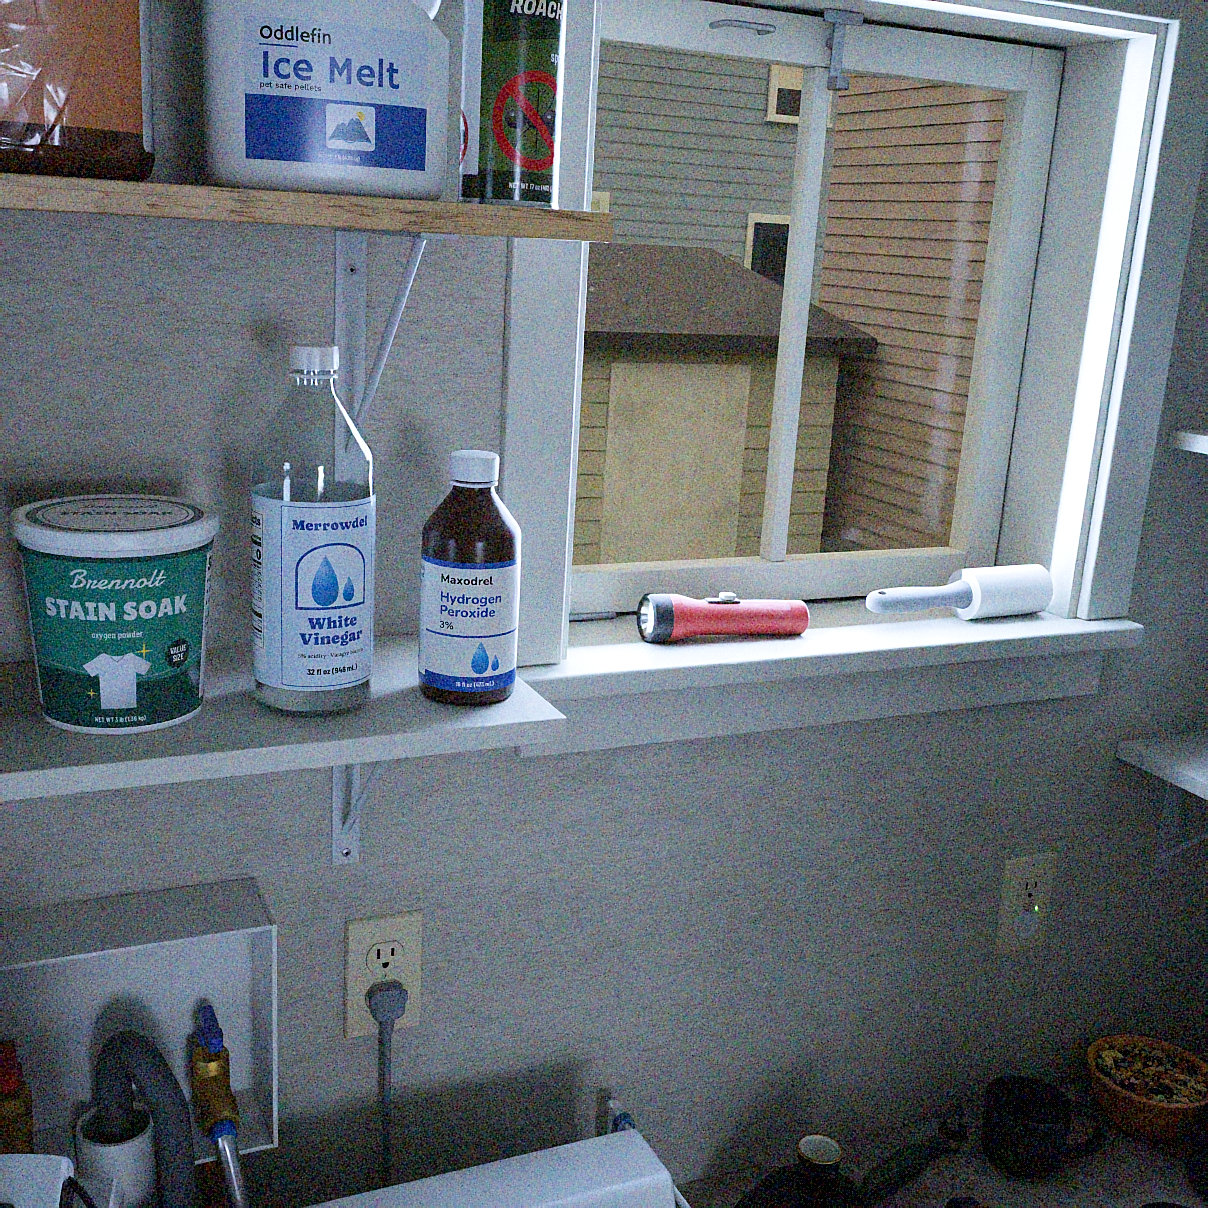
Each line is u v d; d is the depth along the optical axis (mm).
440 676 968
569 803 1245
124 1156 1073
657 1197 1140
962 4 1193
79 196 722
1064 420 1424
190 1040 1147
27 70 753
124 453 1005
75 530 842
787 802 1349
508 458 1115
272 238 1008
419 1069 1254
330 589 908
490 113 856
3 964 985
